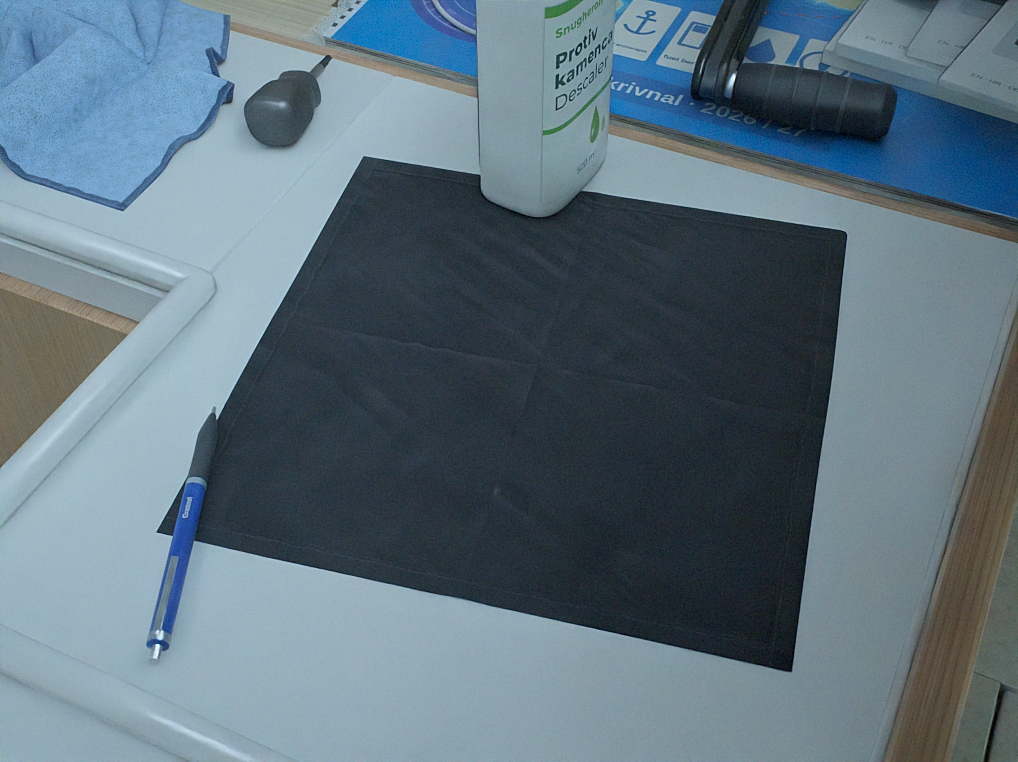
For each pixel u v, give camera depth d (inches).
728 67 30.96
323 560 22.38
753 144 30.80
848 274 27.29
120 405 24.96
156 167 29.86
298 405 24.86
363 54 34.21
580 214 28.67
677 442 24.13
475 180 29.55
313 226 28.55
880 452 23.96
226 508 23.18
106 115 31.12
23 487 23.01
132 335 25.30
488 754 19.92
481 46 26.07
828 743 20.00
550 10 24.73
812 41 33.78
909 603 21.71
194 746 19.38
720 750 19.93
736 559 22.31
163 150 30.07
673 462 23.80
